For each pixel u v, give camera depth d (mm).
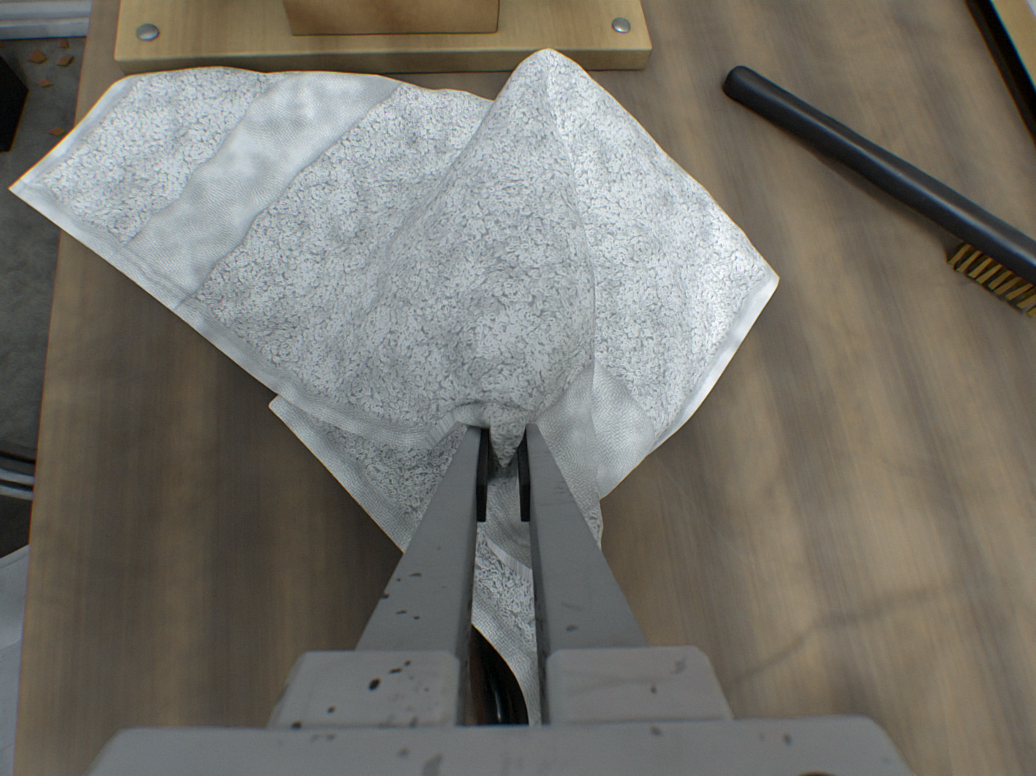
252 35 219
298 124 208
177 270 196
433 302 156
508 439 139
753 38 264
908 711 183
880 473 207
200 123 206
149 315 194
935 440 213
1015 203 253
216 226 201
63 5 1207
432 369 153
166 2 219
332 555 178
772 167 243
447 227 163
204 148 206
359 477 169
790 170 243
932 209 225
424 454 166
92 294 194
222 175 205
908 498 205
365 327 172
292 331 192
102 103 208
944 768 179
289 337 191
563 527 98
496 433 139
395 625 73
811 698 181
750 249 216
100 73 220
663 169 206
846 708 181
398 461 168
